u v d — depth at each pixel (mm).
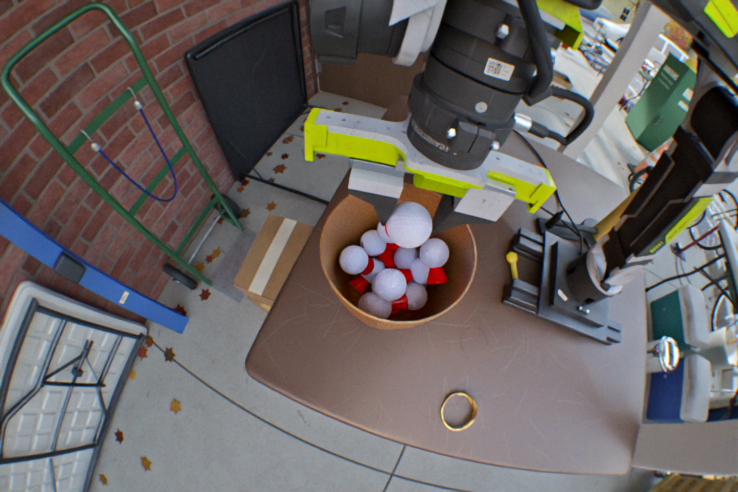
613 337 355
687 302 778
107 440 744
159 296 1147
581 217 536
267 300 800
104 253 768
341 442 880
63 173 507
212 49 821
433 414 355
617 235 268
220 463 797
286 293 450
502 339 409
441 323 426
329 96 1927
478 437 332
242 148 1390
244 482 766
